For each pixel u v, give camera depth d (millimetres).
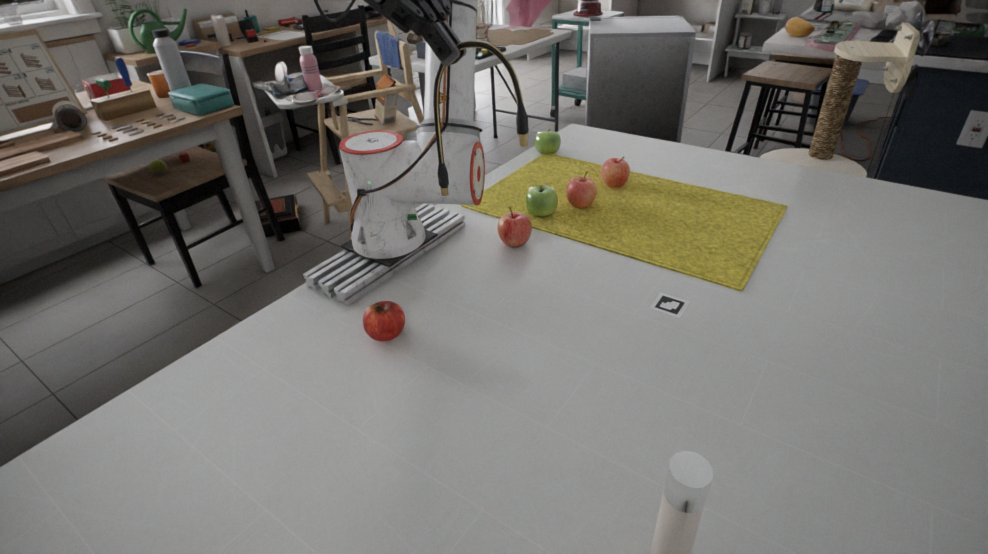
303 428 751
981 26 1943
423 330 919
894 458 674
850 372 800
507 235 1096
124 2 2856
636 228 1172
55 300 2343
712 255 1072
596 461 689
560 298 979
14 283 2470
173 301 2304
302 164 3537
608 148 1573
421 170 951
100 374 1941
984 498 624
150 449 730
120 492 675
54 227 2539
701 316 922
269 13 3520
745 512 623
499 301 979
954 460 668
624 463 685
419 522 629
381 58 2492
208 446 731
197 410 786
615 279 1022
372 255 1046
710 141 3603
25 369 1978
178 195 2202
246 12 3330
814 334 873
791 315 915
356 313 965
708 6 5057
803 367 812
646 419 742
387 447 719
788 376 798
